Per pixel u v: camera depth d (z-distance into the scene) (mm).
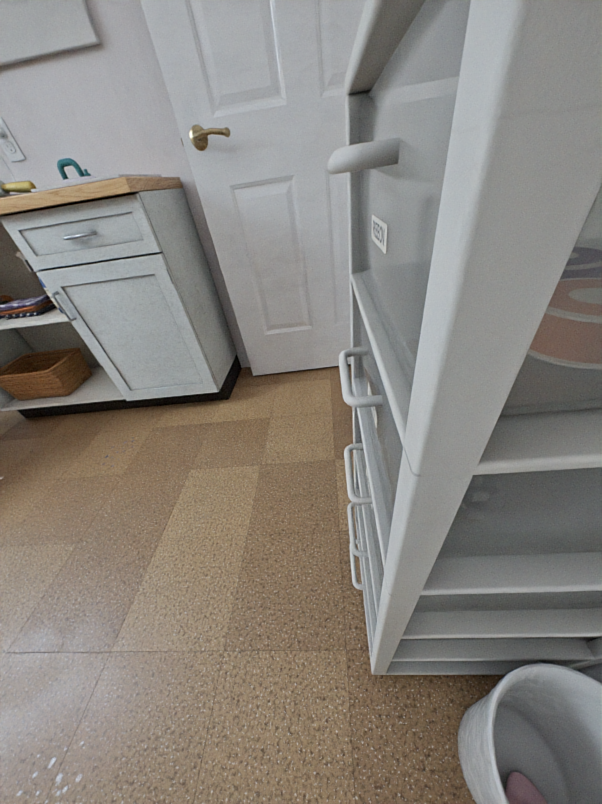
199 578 817
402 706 575
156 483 1115
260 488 1034
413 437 118
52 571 890
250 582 792
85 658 704
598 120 51
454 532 259
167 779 540
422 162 1034
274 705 599
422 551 174
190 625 730
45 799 540
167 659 682
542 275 69
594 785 424
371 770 518
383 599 267
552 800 468
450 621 341
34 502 1119
